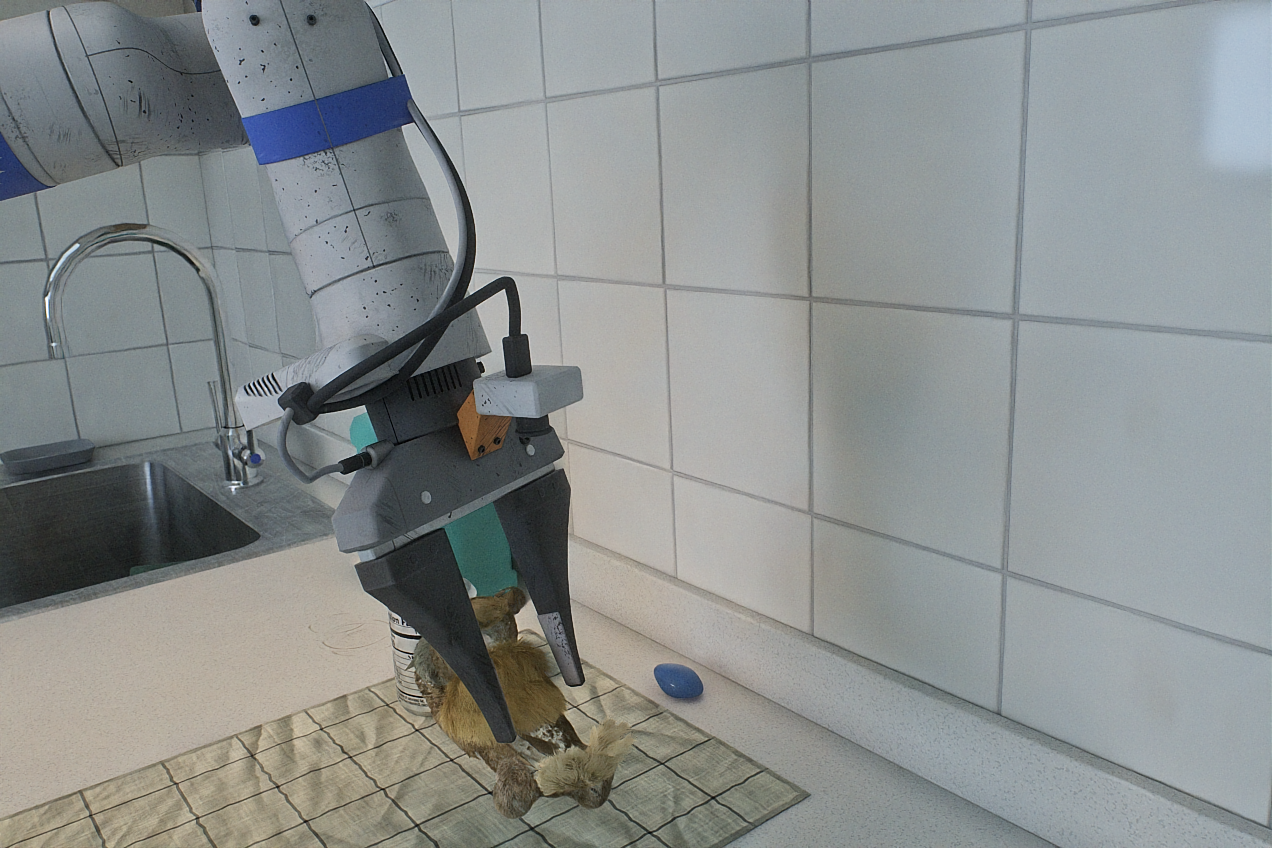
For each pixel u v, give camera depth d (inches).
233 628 36.80
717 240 29.20
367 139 17.79
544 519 20.54
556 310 36.43
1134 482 20.82
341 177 17.67
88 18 16.90
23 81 16.49
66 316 62.49
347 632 36.05
